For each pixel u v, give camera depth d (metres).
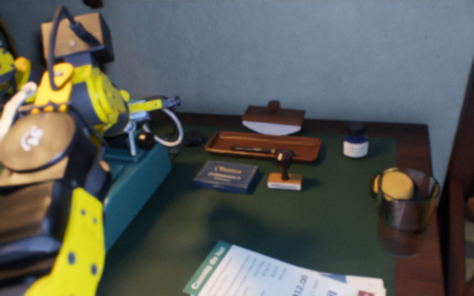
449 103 0.809
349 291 0.508
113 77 1.068
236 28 0.869
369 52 0.804
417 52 0.774
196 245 0.616
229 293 0.528
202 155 0.833
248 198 0.694
